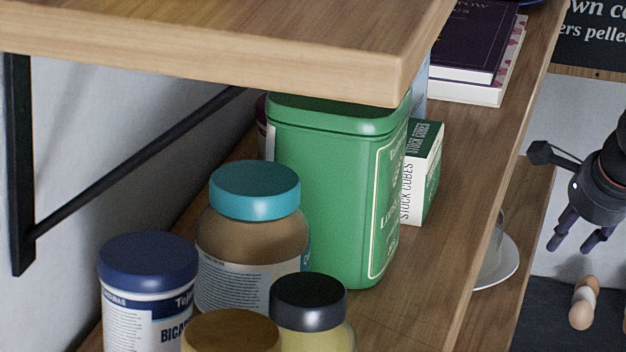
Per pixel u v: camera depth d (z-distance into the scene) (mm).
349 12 713
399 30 695
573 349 2549
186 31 679
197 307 999
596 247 2750
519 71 1498
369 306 1053
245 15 698
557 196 2726
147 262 900
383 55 666
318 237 1058
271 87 681
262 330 824
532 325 2612
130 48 688
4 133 835
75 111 932
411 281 1091
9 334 885
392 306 1056
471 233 1167
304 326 888
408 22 706
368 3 727
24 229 852
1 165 836
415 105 1277
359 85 672
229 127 1288
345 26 694
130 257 904
